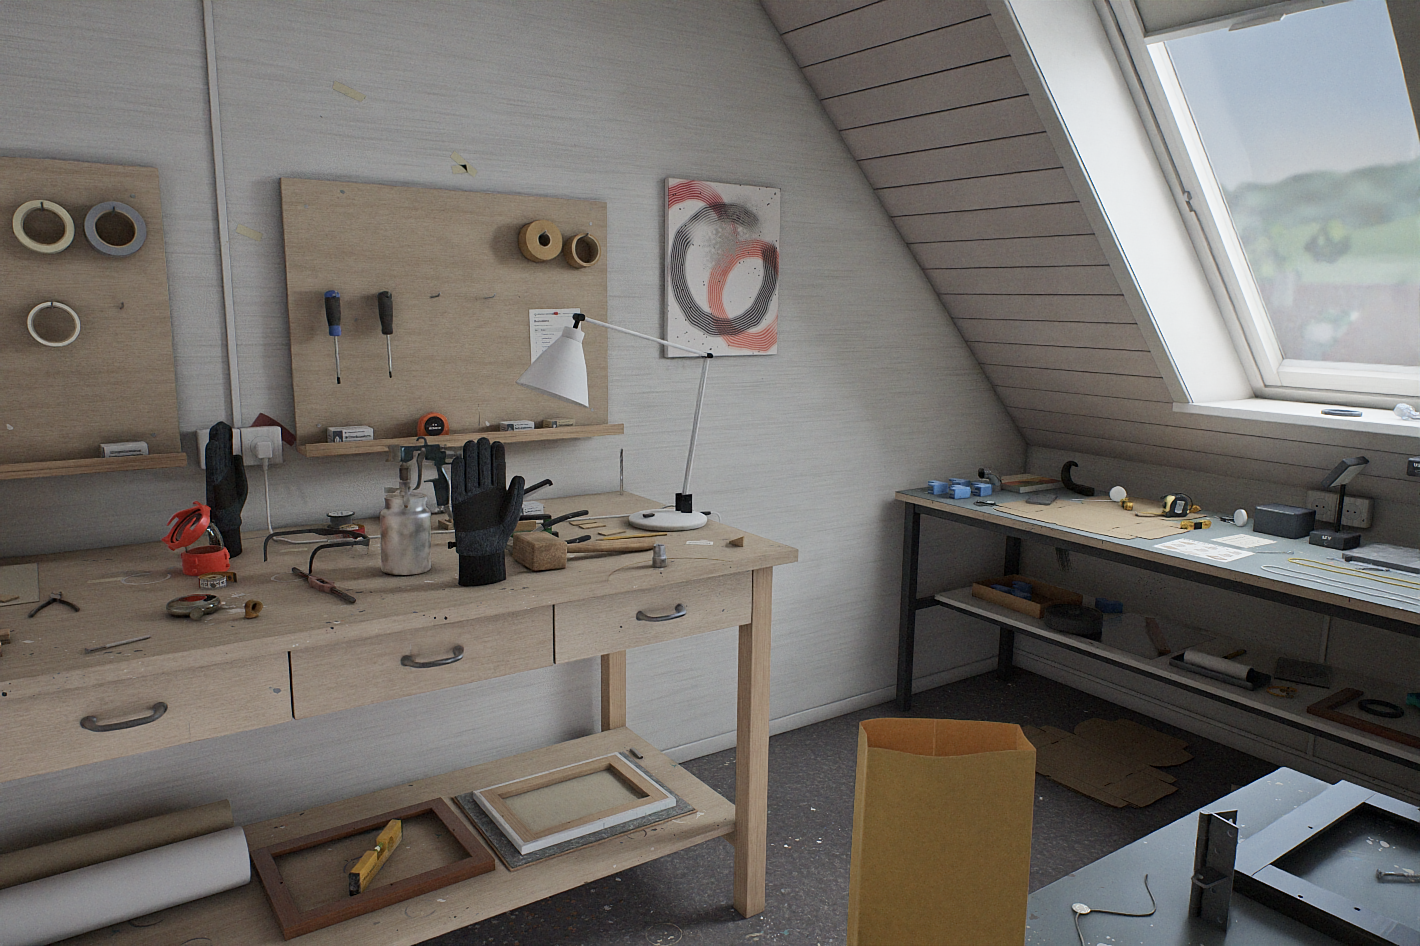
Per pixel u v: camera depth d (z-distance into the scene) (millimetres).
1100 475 3630
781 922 2344
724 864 2581
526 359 2608
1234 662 2763
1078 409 3478
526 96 2532
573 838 2268
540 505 2501
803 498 3270
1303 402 3131
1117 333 3031
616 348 2790
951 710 3575
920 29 2582
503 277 2538
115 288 2065
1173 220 2849
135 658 1497
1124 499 3219
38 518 2076
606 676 2847
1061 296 3061
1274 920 1063
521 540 2032
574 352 2191
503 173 2528
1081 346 3191
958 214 3064
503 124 2509
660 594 2072
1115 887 1119
